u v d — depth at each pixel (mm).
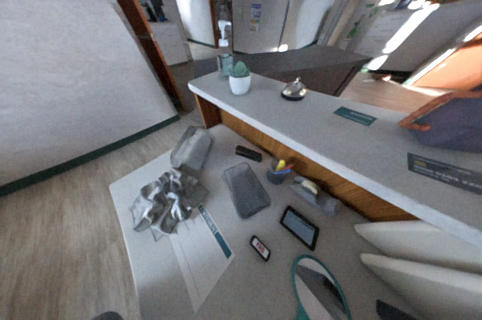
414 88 2433
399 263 320
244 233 431
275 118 368
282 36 3372
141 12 1338
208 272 377
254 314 336
